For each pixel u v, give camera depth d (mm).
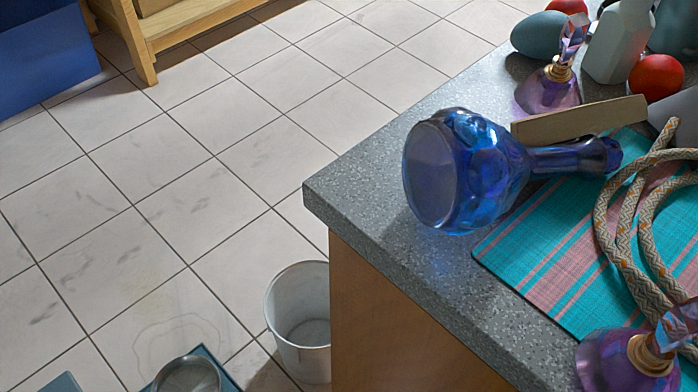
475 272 476
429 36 2282
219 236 1597
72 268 1518
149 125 1901
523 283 467
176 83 2053
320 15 2372
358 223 508
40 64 1879
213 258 1547
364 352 687
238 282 1498
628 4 583
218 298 1467
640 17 585
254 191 1714
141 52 1918
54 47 1880
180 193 1702
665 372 370
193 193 1703
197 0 2066
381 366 668
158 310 1438
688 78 660
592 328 440
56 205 1663
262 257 1552
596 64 644
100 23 2305
